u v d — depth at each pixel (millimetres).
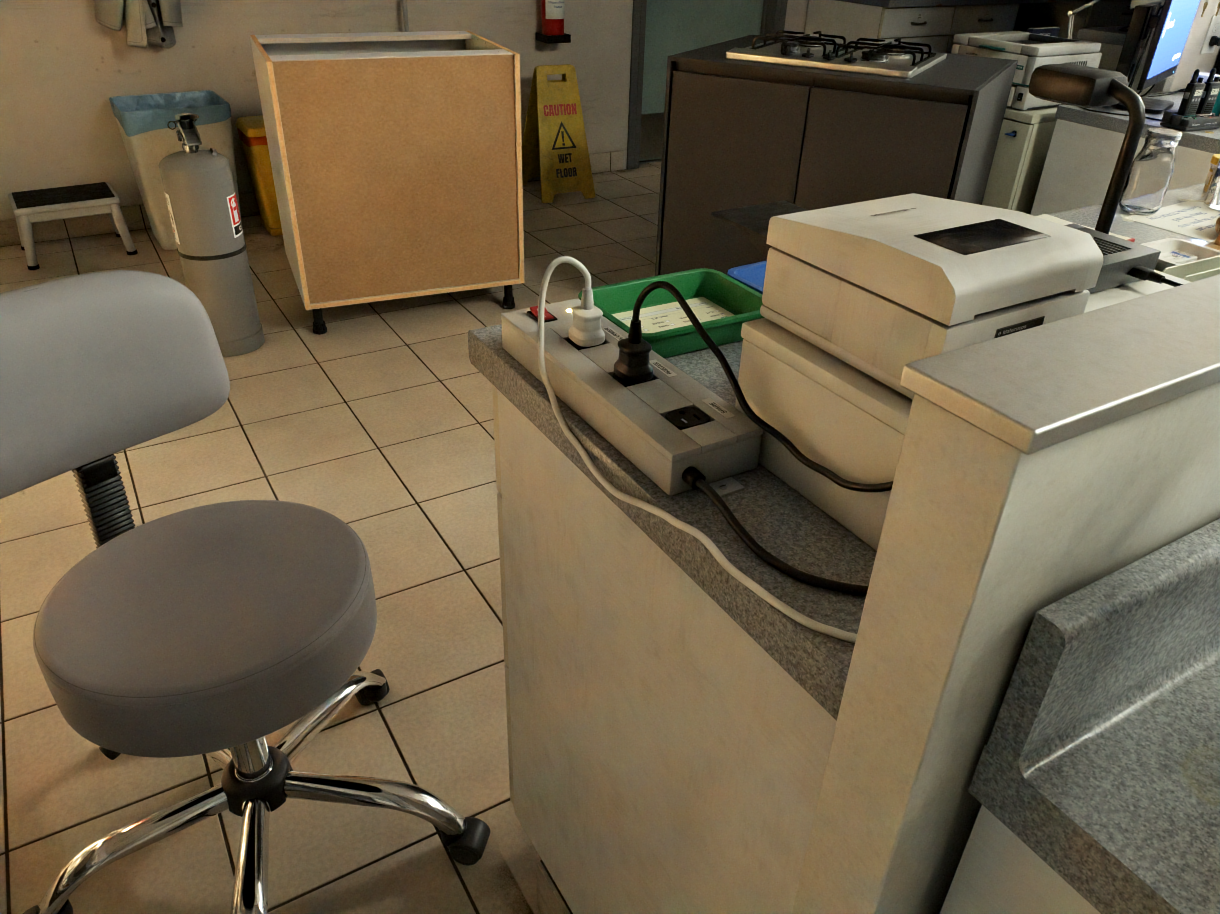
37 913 1259
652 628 797
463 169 2951
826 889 591
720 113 2724
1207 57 3297
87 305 1180
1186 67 3260
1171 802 474
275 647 1045
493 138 2940
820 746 617
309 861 1406
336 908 1342
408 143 2841
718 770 756
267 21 3834
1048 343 438
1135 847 451
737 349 942
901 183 2557
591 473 788
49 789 1503
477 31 4307
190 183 2617
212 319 2839
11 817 1456
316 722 1463
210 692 996
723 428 719
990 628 443
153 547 1207
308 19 3911
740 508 694
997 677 477
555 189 4474
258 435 2496
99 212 3566
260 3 3790
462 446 2478
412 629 1856
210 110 3547
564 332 869
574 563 914
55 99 3582
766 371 710
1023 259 588
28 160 3630
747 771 713
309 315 3210
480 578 2001
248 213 4150
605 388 771
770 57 2653
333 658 1095
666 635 776
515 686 1196
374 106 2747
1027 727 474
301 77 2629
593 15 4568
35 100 3550
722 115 2724
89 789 1506
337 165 2790
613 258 3817
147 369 1239
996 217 651
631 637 840
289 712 1066
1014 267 582
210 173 2630
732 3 5052
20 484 1165
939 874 583
